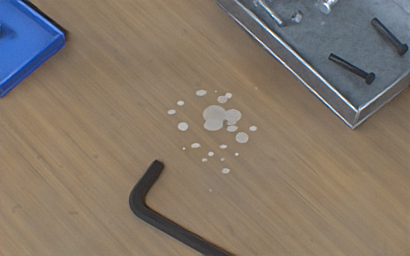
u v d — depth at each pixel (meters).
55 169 0.602
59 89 0.640
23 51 0.653
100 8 0.683
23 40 0.659
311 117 0.632
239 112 0.632
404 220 0.588
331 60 0.654
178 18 0.679
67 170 0.602
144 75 0.648
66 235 0.575
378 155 0.616
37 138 0.616
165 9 0.684
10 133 0.617
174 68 0.653
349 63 0.647
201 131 0.623
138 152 0.612
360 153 0.616
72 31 0.670
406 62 0.657
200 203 0.591
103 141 0.616
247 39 0.670
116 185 0.597
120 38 0.667
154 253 0.570
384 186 0.602
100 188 0.595
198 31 0.673
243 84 0.646
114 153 0.611
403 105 0.640
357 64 0.655
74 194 0.592
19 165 0.603
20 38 0.660
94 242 0.573
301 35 0.668
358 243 0.577
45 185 0.595
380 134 0.625
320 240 0.578
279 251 0.573
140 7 0.685
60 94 0.637
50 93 0.637
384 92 0.617
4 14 0.673
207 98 0.638
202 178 0.602
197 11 0.684
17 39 0.659
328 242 0.577
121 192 0.594
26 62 0.633
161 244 0.574
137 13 0.681
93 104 0.633
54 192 0.592
